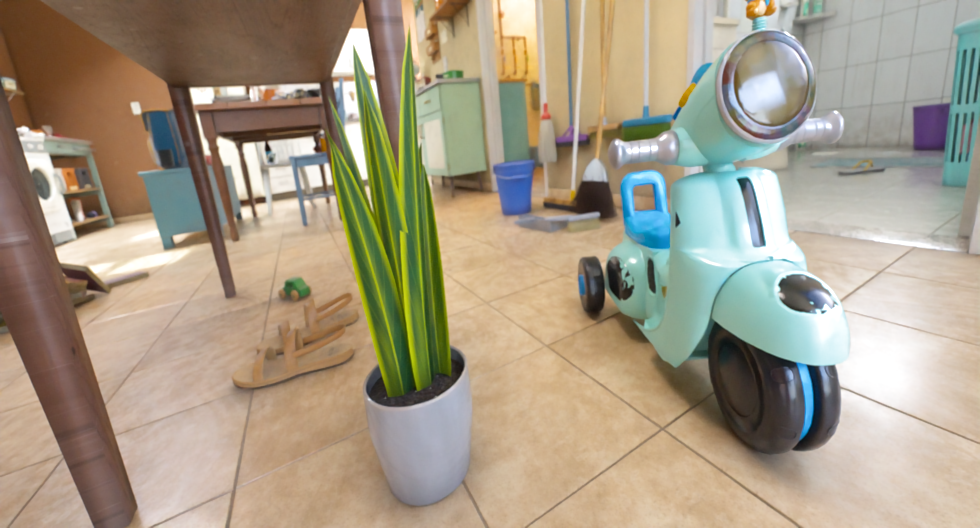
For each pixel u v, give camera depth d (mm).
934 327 710
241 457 608
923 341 674
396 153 609
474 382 719
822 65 3379
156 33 774
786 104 445
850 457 475
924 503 412
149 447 654
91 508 485
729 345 509
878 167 2163
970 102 1550
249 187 3692
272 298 1329
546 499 471
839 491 436
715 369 552
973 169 1048
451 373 519
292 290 1278
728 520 420
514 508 465
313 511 495
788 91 444
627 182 874
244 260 1954
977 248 979
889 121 3065
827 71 3355
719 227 515
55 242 3376
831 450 488
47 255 445
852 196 1675
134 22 709
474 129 3285
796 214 1512
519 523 446
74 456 469
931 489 426
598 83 2047
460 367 535
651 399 617
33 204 437
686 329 545
